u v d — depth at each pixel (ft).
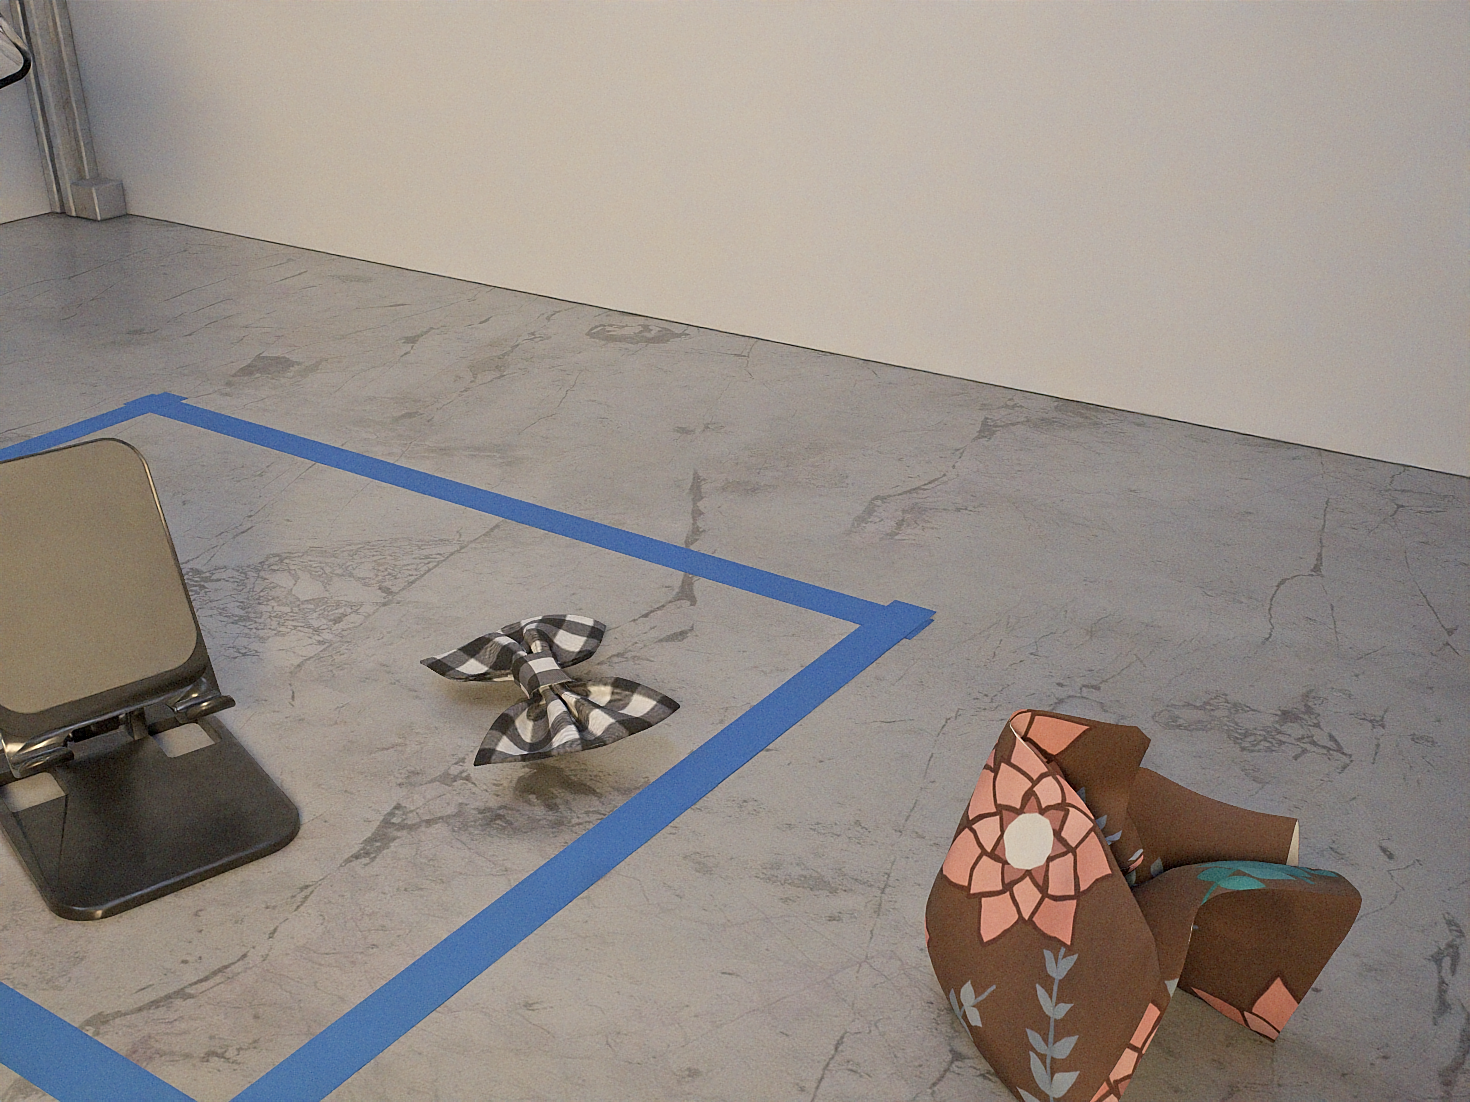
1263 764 1.867
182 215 4.194
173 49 3.980
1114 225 2.772
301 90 3.778
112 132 4.233
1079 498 2.548
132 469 1.823
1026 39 2.741
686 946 1.597
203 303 3.576
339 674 2.092
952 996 1.467
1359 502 2.515
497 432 2.848
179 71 3.997
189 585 2.330
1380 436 2.645
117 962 1.592
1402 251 2.522
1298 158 2.560
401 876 1.707
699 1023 1.499
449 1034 1.492
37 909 1.669
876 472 2.657
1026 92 2.775
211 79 3.941
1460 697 1.992
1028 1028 1.379
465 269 3.687
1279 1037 1.470
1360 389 2.636
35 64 4.178
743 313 3.286
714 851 1.736
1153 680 2.041
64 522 1.780
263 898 1.678
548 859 1.728
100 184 4.236
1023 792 1.441
